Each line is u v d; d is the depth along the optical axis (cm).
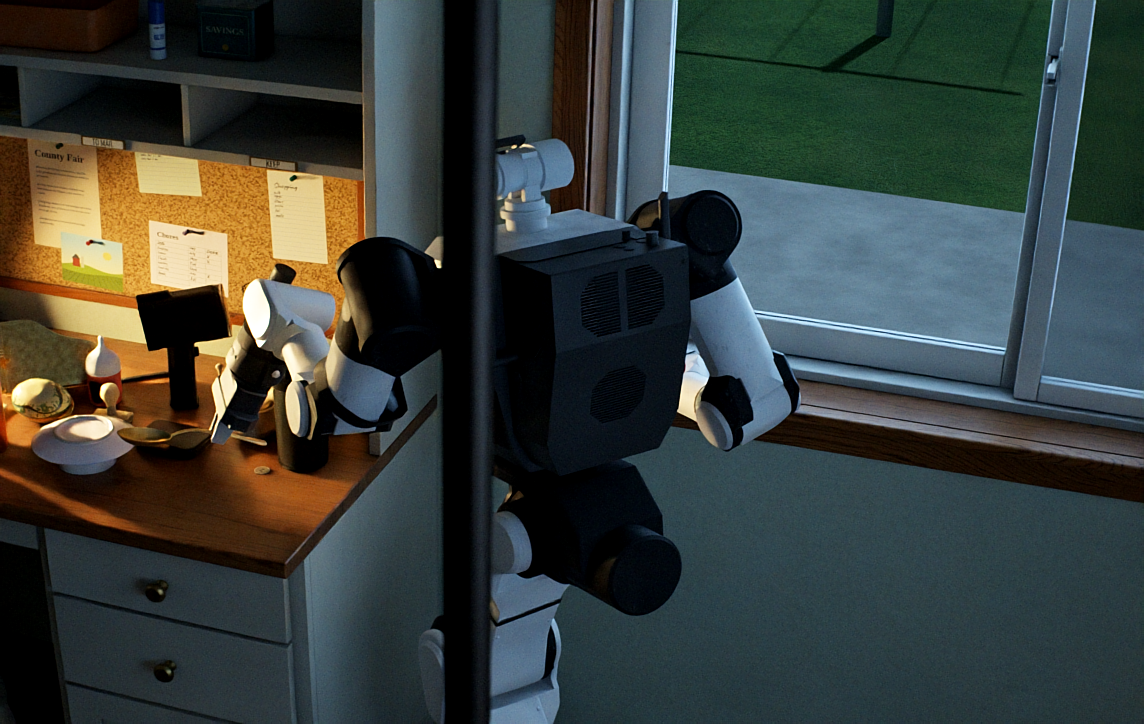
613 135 298.4
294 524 277.2
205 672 286.9
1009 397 299.3
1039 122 281.0
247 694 286.3
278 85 273.7
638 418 236.1
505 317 230.6
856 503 304.0
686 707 332.4
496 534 248.3
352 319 228.2
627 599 235.3
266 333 262.1
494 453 245.4
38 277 332.4
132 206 319.5
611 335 226.2
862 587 310.6
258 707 286.8
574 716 340.9
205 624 282.5
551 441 229.5
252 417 274.1
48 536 284.6
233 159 281.6
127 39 293.6
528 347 233.9
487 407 41.1
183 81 278.2
